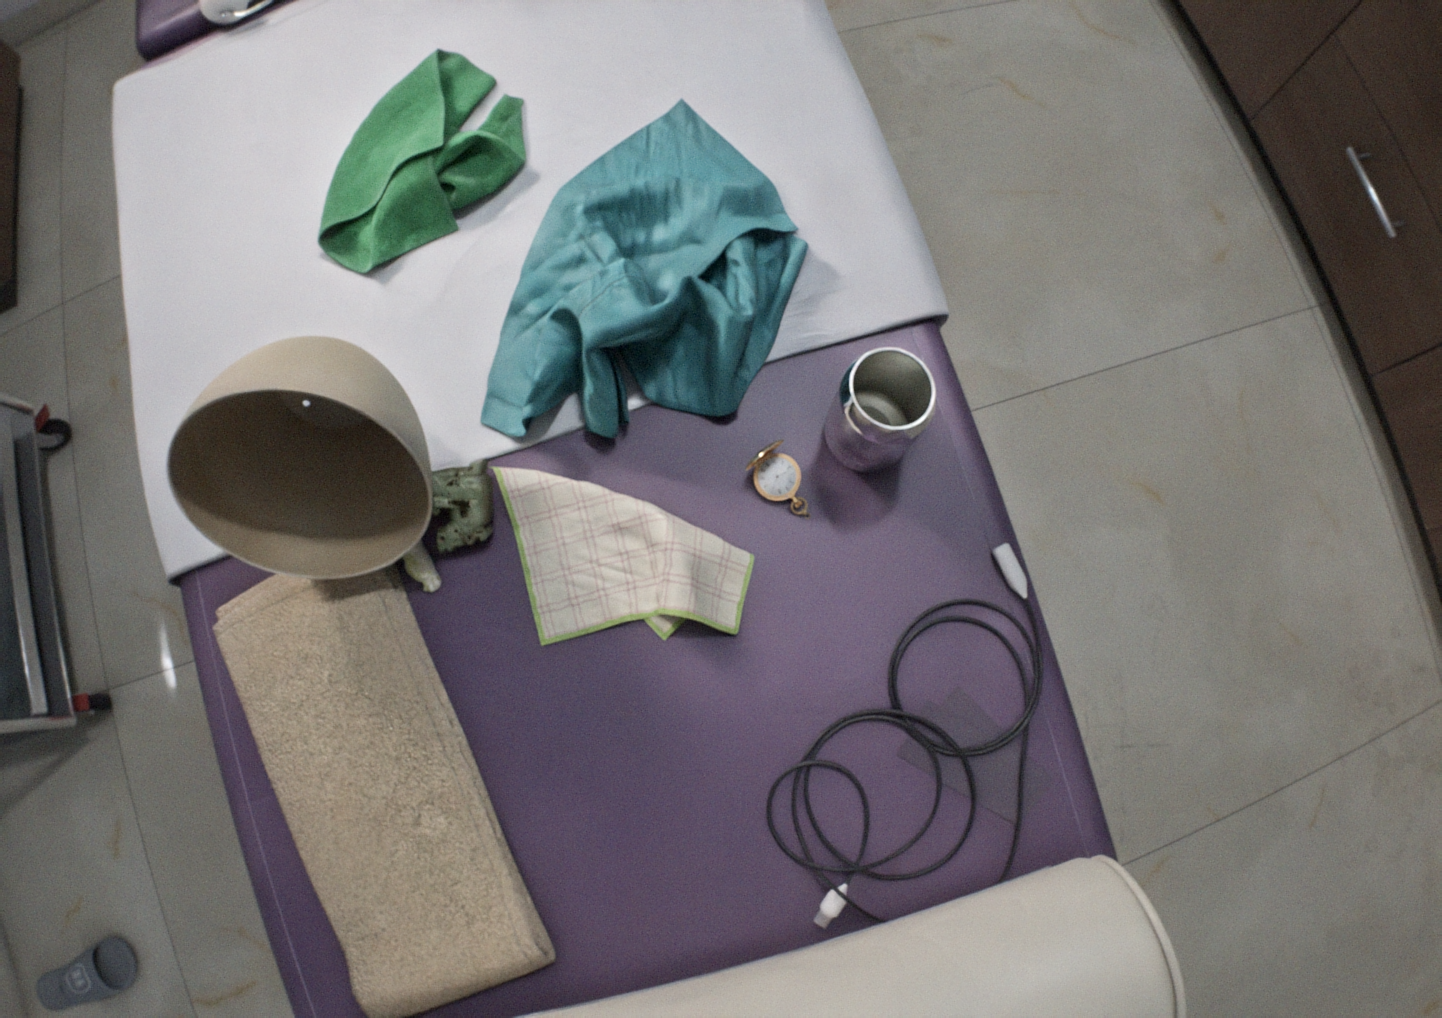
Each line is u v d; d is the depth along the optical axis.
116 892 1.208
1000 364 1.350
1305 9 1.105
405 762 0.579
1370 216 1.147
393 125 0.656
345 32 0.691
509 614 0.611
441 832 0.571
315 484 0.599
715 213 0.624
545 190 0.662
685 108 0.668
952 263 1.378
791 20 0.680
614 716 0.599
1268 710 1.259
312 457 0.601
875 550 0.618
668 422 0.633
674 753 0.595
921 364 0.522
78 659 1.271
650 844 0.585
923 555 0.617
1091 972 0.444
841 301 0.642
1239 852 1.223
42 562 1.187
